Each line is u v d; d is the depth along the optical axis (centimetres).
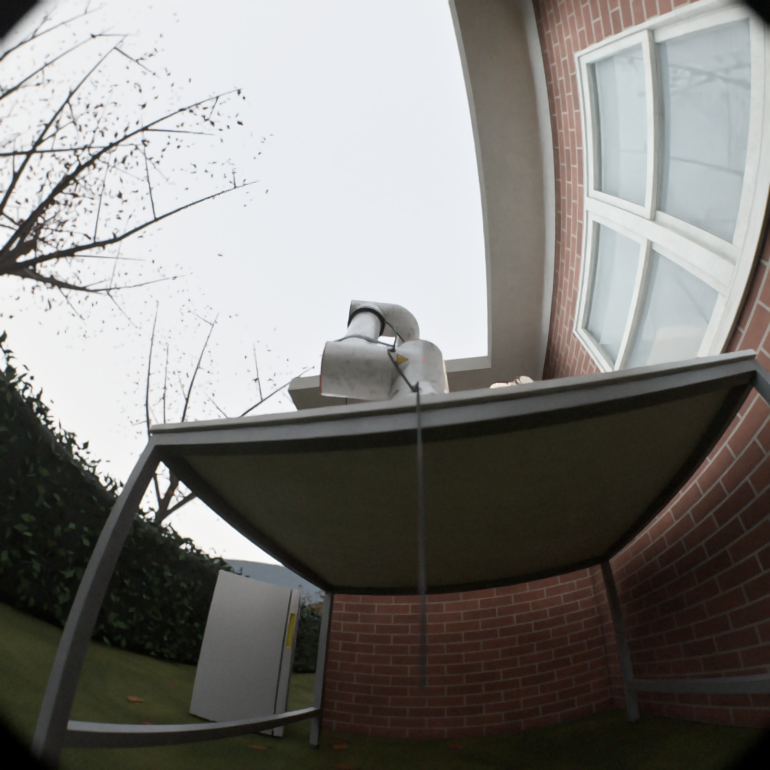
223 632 104.4
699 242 58.4
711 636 40.3
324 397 262.4
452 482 63.3
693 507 66.8
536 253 175.6
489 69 103.0
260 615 118.2
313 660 385.8
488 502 69.5
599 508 76.2
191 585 216.2
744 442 47.0
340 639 140.7
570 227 142.6
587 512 77.3
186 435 55.5
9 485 80.6
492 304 202.1
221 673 87.6
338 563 105.3
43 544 92.9
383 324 97.4
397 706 104.6
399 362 62.1
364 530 81.4
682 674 44.5
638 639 78.2
